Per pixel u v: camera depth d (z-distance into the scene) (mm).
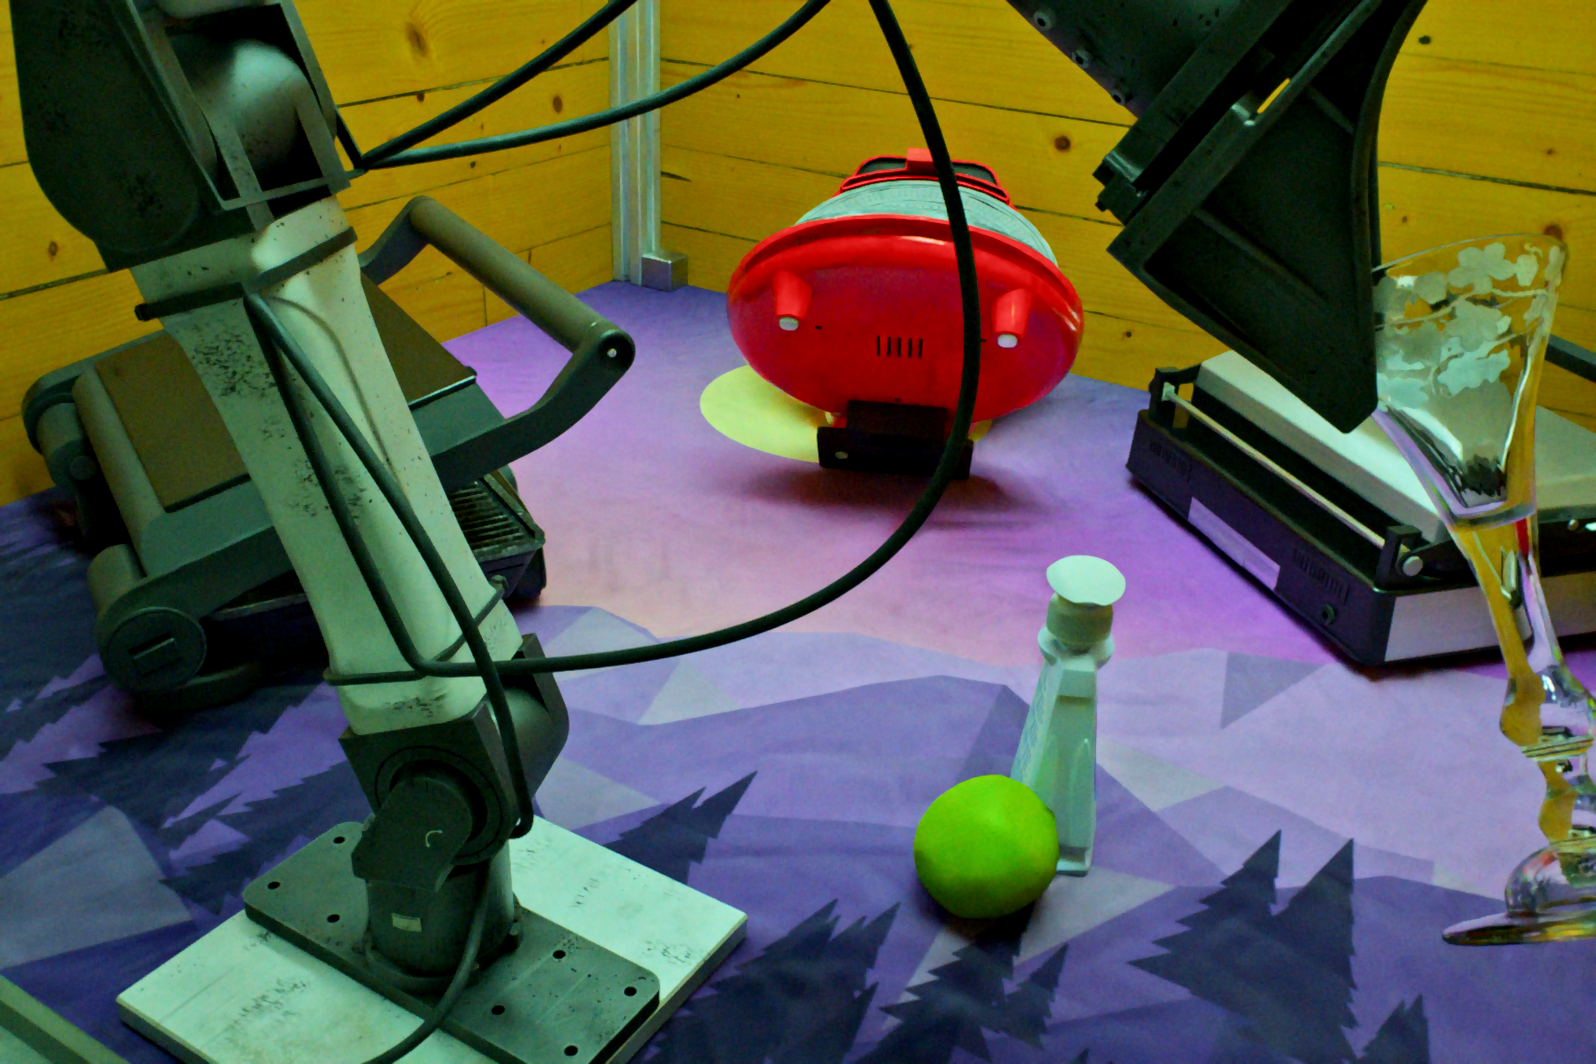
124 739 809
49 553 999
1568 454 959
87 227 470
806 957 677
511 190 1439
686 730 839
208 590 772
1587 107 1094
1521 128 1123
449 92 1331
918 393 1087
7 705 834
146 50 438
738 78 1481
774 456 1198
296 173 515
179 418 884
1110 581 685
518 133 553
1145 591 1013
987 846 669
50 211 1031
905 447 1120
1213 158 363
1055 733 707
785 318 956
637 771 801
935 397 1090
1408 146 1170
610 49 1505
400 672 535
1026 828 673
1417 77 1148
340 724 830
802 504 1117
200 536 800
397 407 537
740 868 732
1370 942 701
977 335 455
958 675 904
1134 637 955
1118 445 1248
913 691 886
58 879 704
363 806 764
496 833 567
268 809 759
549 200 1492
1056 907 715
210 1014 612
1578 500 920
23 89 453
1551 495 916
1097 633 696
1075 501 1142
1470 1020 658
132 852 724
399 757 560
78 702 840
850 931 694
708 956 656
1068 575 688
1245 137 358
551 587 984
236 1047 597
